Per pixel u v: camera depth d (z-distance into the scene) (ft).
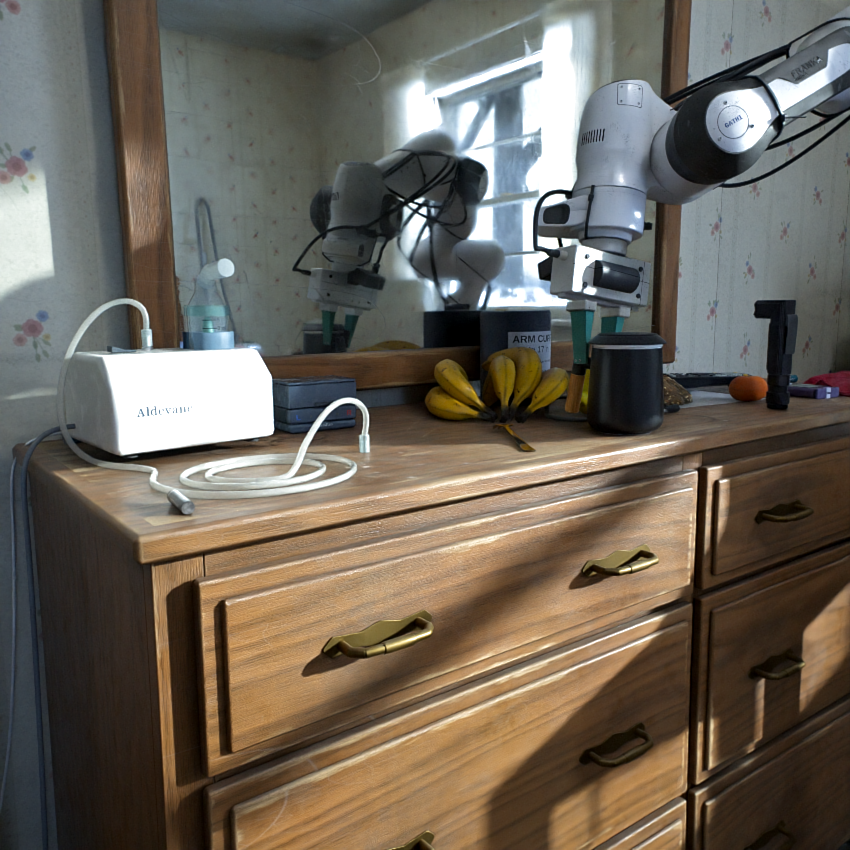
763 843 3.548
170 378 2.496
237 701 1.900
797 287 6.121
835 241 6.375
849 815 4.065
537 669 2.564
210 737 1.890
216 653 1.874
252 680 1.918
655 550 2.842
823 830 3.906
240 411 2.651
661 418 2.945
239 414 2.650
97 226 3.032
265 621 1.920
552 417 3.337
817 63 2.812
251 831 1.966
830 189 6.232
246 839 1.961
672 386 3.735
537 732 2.569
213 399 2.582
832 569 3.671
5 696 3.035
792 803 3.685
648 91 3.015
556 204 3.045
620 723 2.832
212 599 1.851
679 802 3.171
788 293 6.054
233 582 1.878
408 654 2.204
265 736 1.958
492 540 2.349
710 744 3.210
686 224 5.209
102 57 2.979
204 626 1.847
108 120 3.014
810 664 3.646
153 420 2.459
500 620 2.408
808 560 3.573
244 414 2.662
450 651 2.298
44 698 3.120
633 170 2.989
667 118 3.068
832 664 3.777
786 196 5.876
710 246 5.394
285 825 2.024
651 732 2.953
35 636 2.702
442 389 3.507
